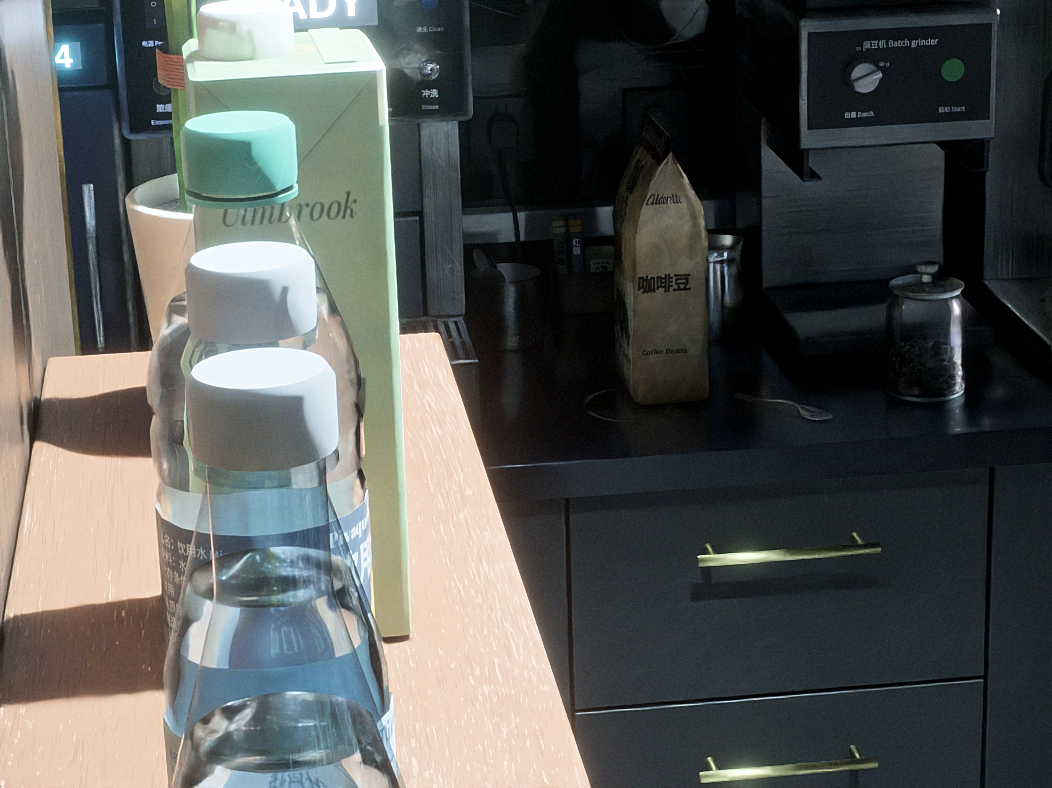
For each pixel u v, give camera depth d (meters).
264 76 0.875
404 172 2.844
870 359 2.974
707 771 2.786
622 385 2.910
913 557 2.779
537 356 3.024
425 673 0.920
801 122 2.874
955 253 3.235
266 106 0.878
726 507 2.733
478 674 0.918
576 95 3.280
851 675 2.813
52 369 1.281
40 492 1.111
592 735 2.795
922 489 2.756
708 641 2.778
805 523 2.750
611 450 2.702
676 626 2.768
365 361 0.911
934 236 3.147
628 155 3.304
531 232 3.288
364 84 0.881
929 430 2.732
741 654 2.788
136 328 2.808
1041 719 2.859
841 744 2.837
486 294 3.030
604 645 2.764
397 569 0.938
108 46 2.698
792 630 2.787
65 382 1.260
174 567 0.770
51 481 1.124
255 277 0.628
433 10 2.616
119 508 1.090
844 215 3.124
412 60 2.629
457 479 1.111
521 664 0.925
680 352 2.824
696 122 3.311
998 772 2.873
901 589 2.789
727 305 3.043
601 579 2.740
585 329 3.123
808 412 2.783
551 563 2.727
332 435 0.554
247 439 0.542
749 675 2.797
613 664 2.772
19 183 1.222
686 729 2.807
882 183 3.118
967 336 2.967
